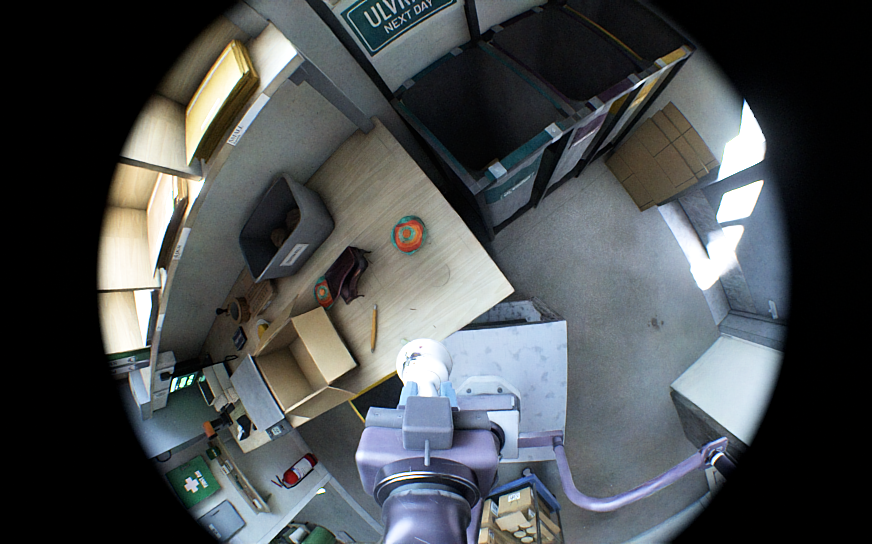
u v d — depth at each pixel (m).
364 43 0.391
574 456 1.326
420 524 0.081
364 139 0.643
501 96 0.664
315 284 0.679
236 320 0.763
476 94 0.751
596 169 1.262
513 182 0.756
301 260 0.673
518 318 1.270
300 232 0.554
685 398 0.970
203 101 0.199
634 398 1.225
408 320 0.621
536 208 1.371
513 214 1.331
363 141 0.644
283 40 0.199
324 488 1.940
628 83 0.426
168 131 0.190
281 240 0.671
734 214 0.710
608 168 1.240
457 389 0.764
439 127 0.827
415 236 0.590
